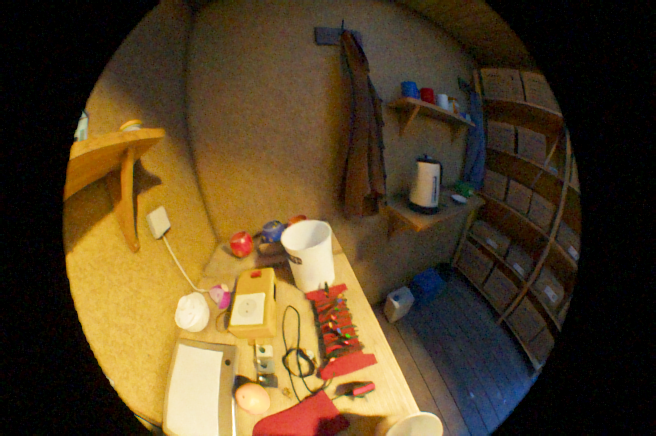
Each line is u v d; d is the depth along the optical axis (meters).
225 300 0.328
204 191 0.553
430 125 0.631
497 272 0.646
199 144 0.463
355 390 0.150
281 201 0.661
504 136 0.420
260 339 0.270
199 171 0.511
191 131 0.425
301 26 0.324
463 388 0.283
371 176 0.518
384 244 0.904
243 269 0.501
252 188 0.607
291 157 0.592
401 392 0.138
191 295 0.287
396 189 0.758
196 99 0.370
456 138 0.650
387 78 0.497
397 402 0.123
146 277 0.188
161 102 0.212
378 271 1.004
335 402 0.150
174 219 0.359
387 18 0.305
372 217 0.798
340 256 0.509
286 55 0.391
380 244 0.896
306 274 0.355
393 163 0.692
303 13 0.281
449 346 0.639
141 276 0.170
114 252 0.091
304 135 0.564
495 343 0.376
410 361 0.682
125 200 0.115
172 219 0.348
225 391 0.134
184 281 0.352
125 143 0.069
